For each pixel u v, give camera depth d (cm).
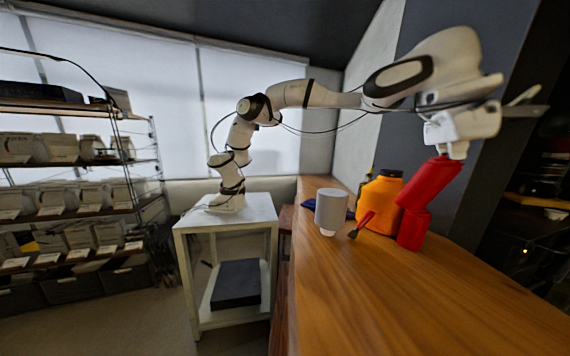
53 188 75.8
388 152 63.5
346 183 108.6
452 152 25.7
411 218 38.8
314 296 27.4
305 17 80.6
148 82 96.5
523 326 23.1
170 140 108.5
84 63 86.4
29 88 63.1
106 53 87.8
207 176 122.5
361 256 37.7
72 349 66.8
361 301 26.6
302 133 143.2
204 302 78.0
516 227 54.2
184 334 72.6
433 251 39.9
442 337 21.6
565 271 43.7
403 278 31.5
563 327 23.0
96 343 68.9
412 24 53.0
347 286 29.5
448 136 23.8
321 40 97.6
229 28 88.6
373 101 32.8
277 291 44.4
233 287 79.3
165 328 74.9
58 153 71.9
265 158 132.3
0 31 75.4
